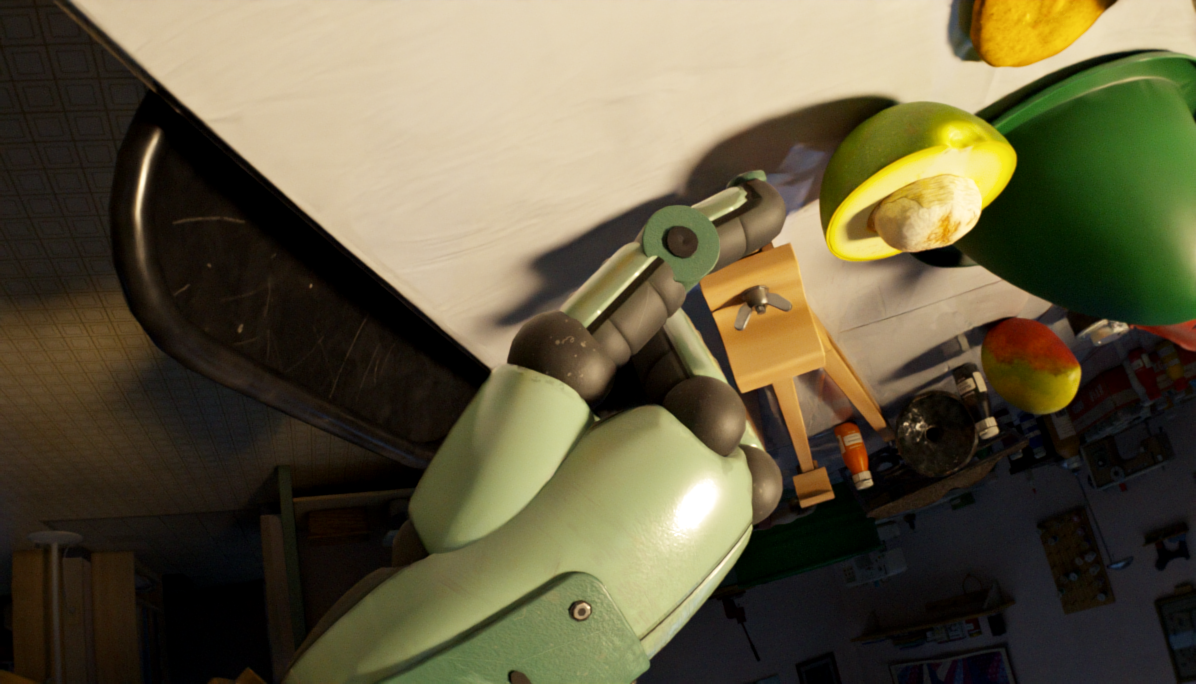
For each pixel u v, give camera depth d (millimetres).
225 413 2291
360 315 502
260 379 375
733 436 113
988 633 3265
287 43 232
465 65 264
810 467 971
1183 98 354
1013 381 686
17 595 3295
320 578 3320
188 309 338
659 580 104
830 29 283
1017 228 389
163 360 1864
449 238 370
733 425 112
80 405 1985
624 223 395
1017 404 697
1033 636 3010
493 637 95
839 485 2493
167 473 2712
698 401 112
